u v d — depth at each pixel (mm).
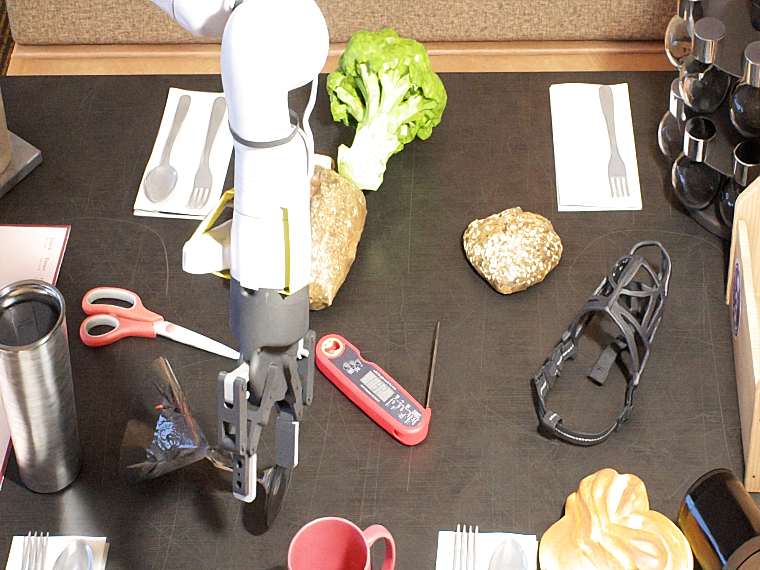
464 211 2069
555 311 1952
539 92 2215
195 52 2836
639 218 2050
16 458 1835
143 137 2185
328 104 2215
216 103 2214
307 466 1813
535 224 1987
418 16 2776
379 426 1847
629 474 1737
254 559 1735
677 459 1801
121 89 2252
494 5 2759
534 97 2209
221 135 2176
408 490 1786
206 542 1751
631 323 1832
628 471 1793
